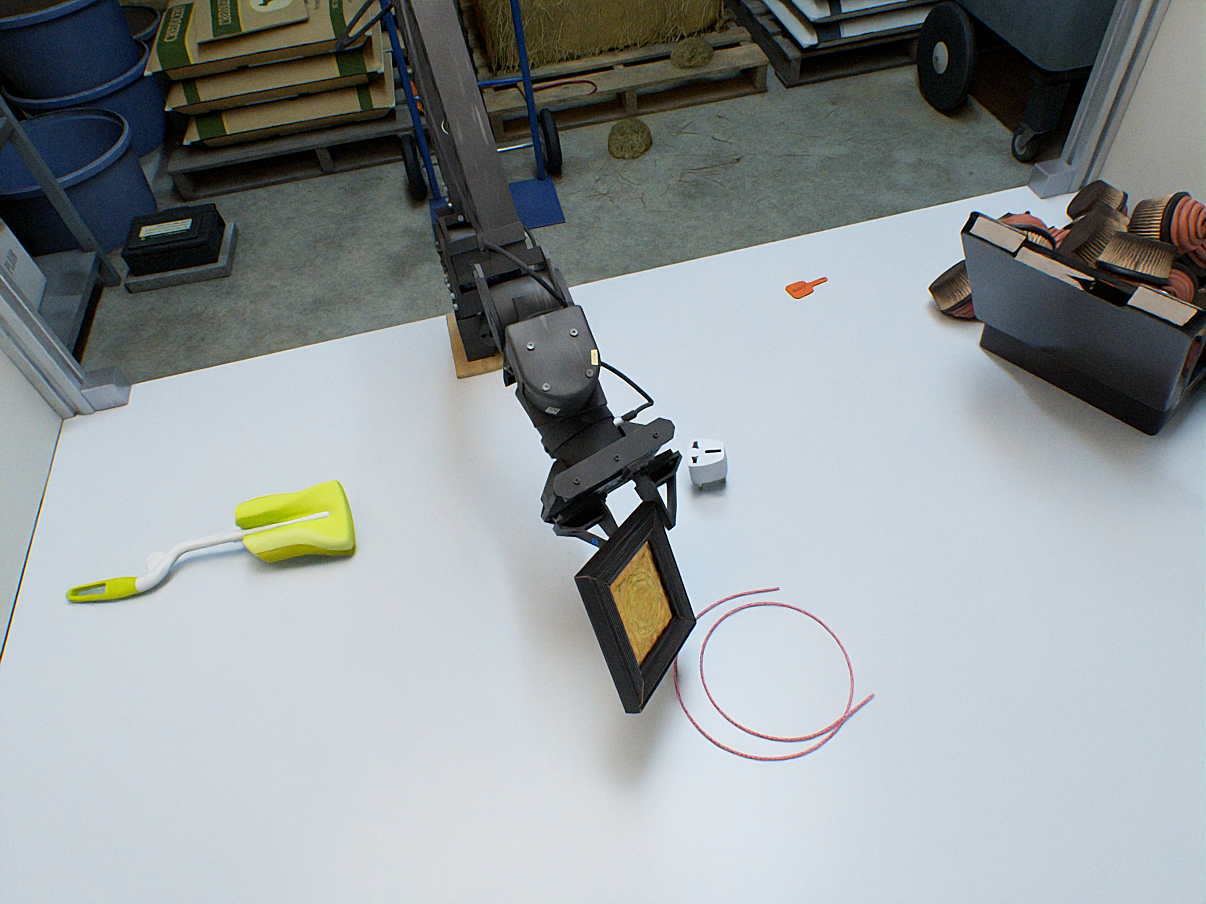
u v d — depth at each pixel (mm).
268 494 867
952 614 759
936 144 2693
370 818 684
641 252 2450
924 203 2491
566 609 796
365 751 721
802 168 2667
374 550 859
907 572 791
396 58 2351
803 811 660
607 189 2682
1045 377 928
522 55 2417
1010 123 2737
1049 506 826
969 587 775
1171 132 1013
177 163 2778
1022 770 666
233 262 2590
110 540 897
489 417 969
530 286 691
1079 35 2197
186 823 694
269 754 727
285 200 2801
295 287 2480
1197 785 648
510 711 734
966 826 643
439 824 676
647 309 1071
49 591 860
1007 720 693
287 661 784
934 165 2616
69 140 2799
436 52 654
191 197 2831
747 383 970
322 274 2511
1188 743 669
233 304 2451
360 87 2774
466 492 899
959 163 2612
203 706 761
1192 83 969
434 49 653
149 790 715
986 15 2473
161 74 2568
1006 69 2969
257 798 702
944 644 741
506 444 939
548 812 675
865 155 2686
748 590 793
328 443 963
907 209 2479
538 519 868
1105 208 935
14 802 718
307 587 836
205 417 1009
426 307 2367
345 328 2336
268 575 850
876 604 772
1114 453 861
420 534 868
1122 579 768
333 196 2792
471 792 691
